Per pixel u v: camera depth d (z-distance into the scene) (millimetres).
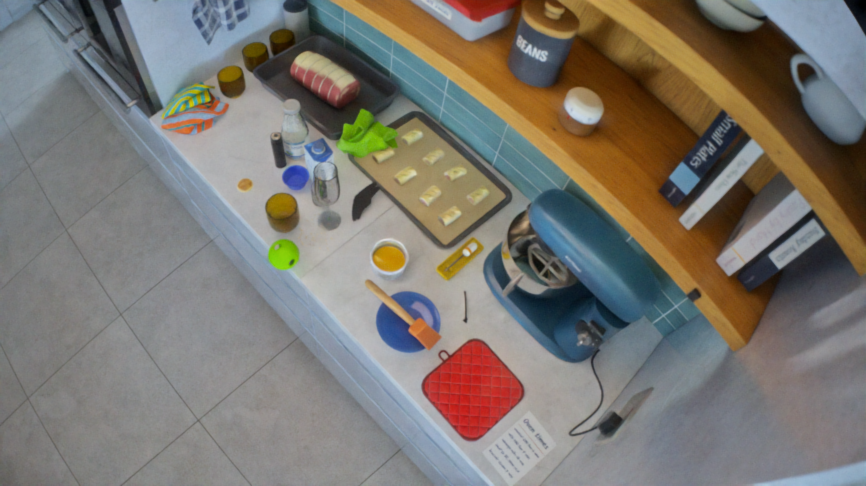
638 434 818
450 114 1362
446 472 1529
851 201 375
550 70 740
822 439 302
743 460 421
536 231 1021
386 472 2013
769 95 418
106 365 2149
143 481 1993
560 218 968
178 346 2176
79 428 2058
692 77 457
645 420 844
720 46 439
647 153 745
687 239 694
